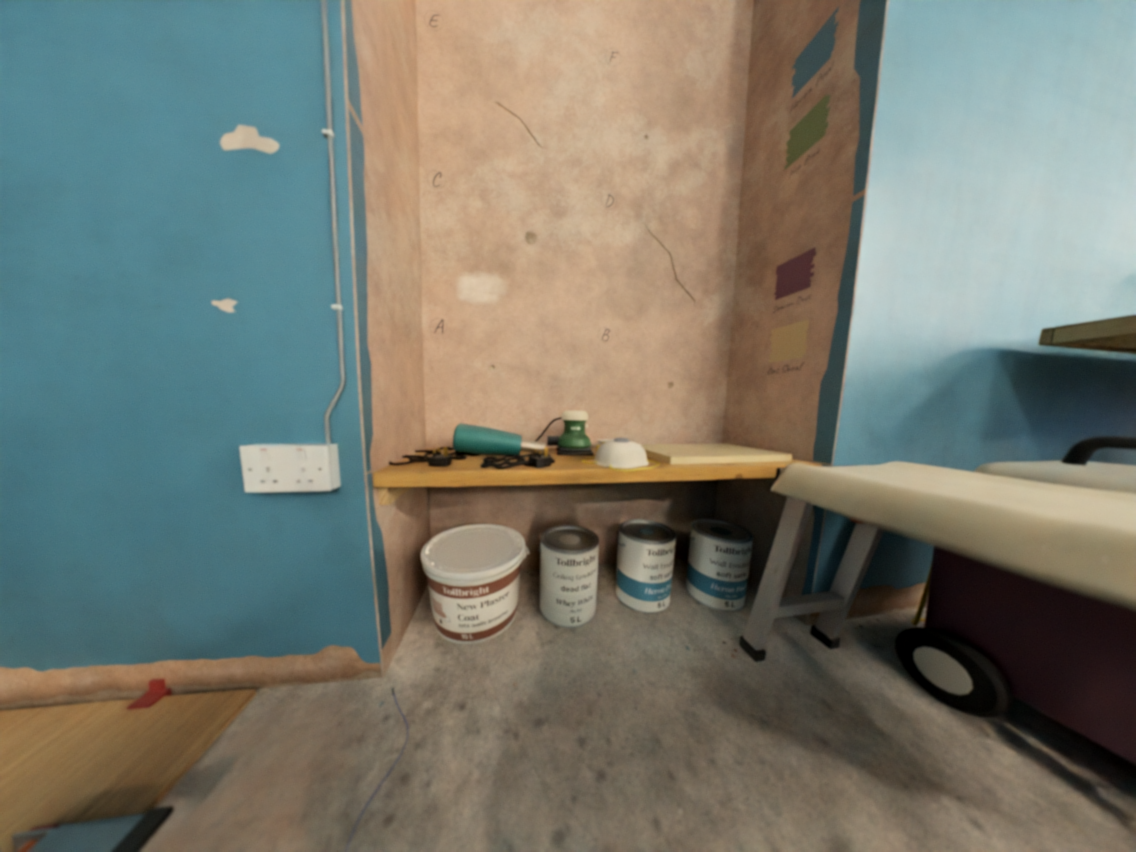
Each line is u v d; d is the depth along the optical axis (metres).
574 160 0.868
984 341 0.716
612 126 0.871
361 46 0.486
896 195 0.622
